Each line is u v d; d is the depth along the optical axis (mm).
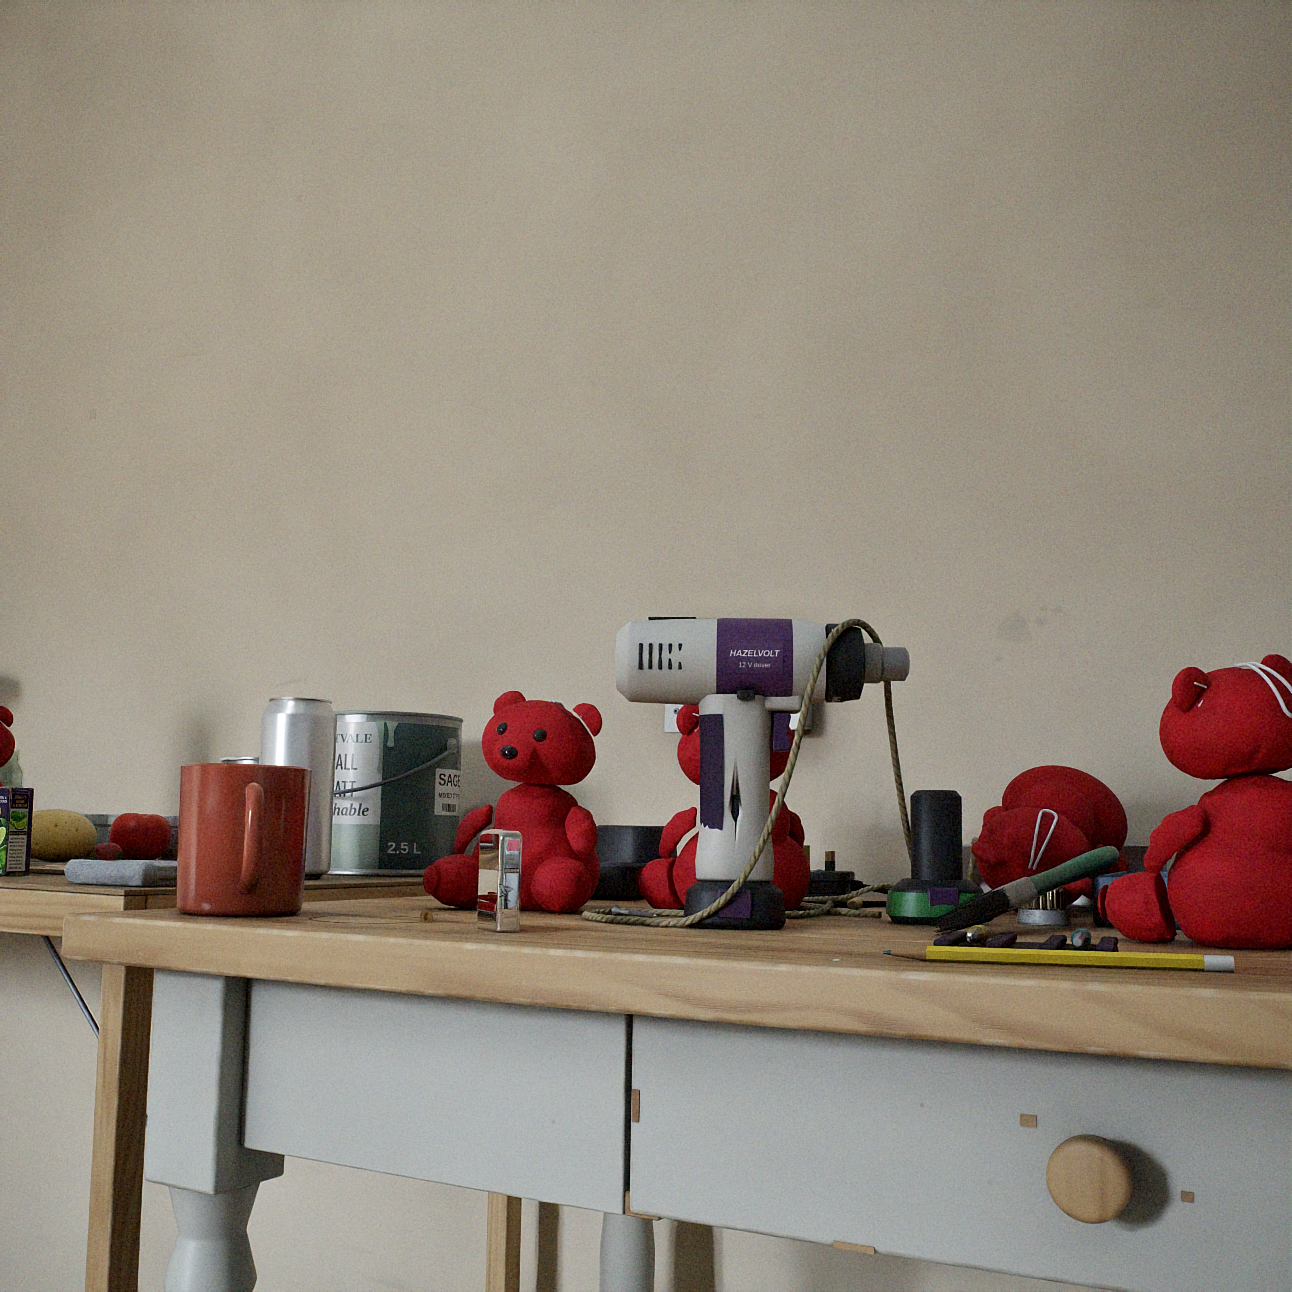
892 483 1313
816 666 804
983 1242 585
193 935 765
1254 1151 539
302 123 1781
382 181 1696
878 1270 1219
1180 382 1193
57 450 1939
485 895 763
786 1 1442
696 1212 652
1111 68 1259
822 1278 1243
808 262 1389
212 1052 792
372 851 1286
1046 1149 578
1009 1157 585
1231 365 1174
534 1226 1397
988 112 1314
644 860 1163
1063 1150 547
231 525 1745
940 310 1312
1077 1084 575
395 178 1685
